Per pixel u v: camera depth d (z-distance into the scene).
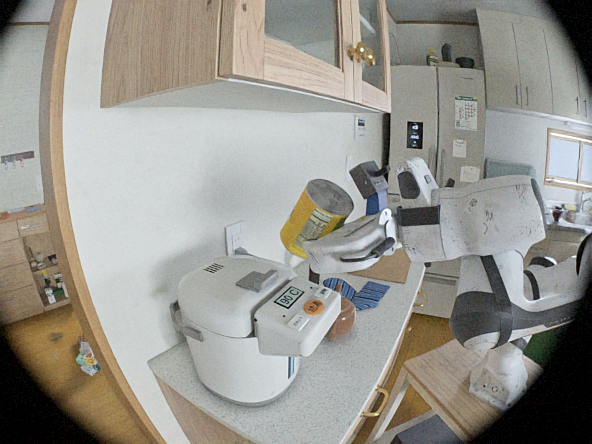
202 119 0.619
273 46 0.283
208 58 0.251
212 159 0.660
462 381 0.545
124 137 0.463
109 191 0.448
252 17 0.248
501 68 1.521
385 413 0.726
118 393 0.503
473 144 1.502
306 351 0.349
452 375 0.583
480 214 0.244
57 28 0.302
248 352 0.384
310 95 0.401
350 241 0.299
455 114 1.537
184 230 0.609
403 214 0.304
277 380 0.426
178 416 0.534
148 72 0.310
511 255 0.257
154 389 0.524
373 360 0.548
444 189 0.299
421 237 0.290
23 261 1.386
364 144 1.577
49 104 0.322
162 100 0.403
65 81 0.343
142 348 0.508
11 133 1.423
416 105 1.670
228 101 0.488
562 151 1.604
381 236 0.325
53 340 1.270
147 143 0.508
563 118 1.326
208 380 0.432
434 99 1.596
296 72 0.325
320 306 0.413
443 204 0.280
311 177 1.079
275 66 0.290
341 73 0.436
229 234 0.723
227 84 0.288
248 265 0.520
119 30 0.351
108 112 0.427
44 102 0.353
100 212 0.435
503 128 1.867
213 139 0.655
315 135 1.071
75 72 0.355
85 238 0.409
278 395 0.444
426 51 2.127
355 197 1.534
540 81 1.344
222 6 0.238
